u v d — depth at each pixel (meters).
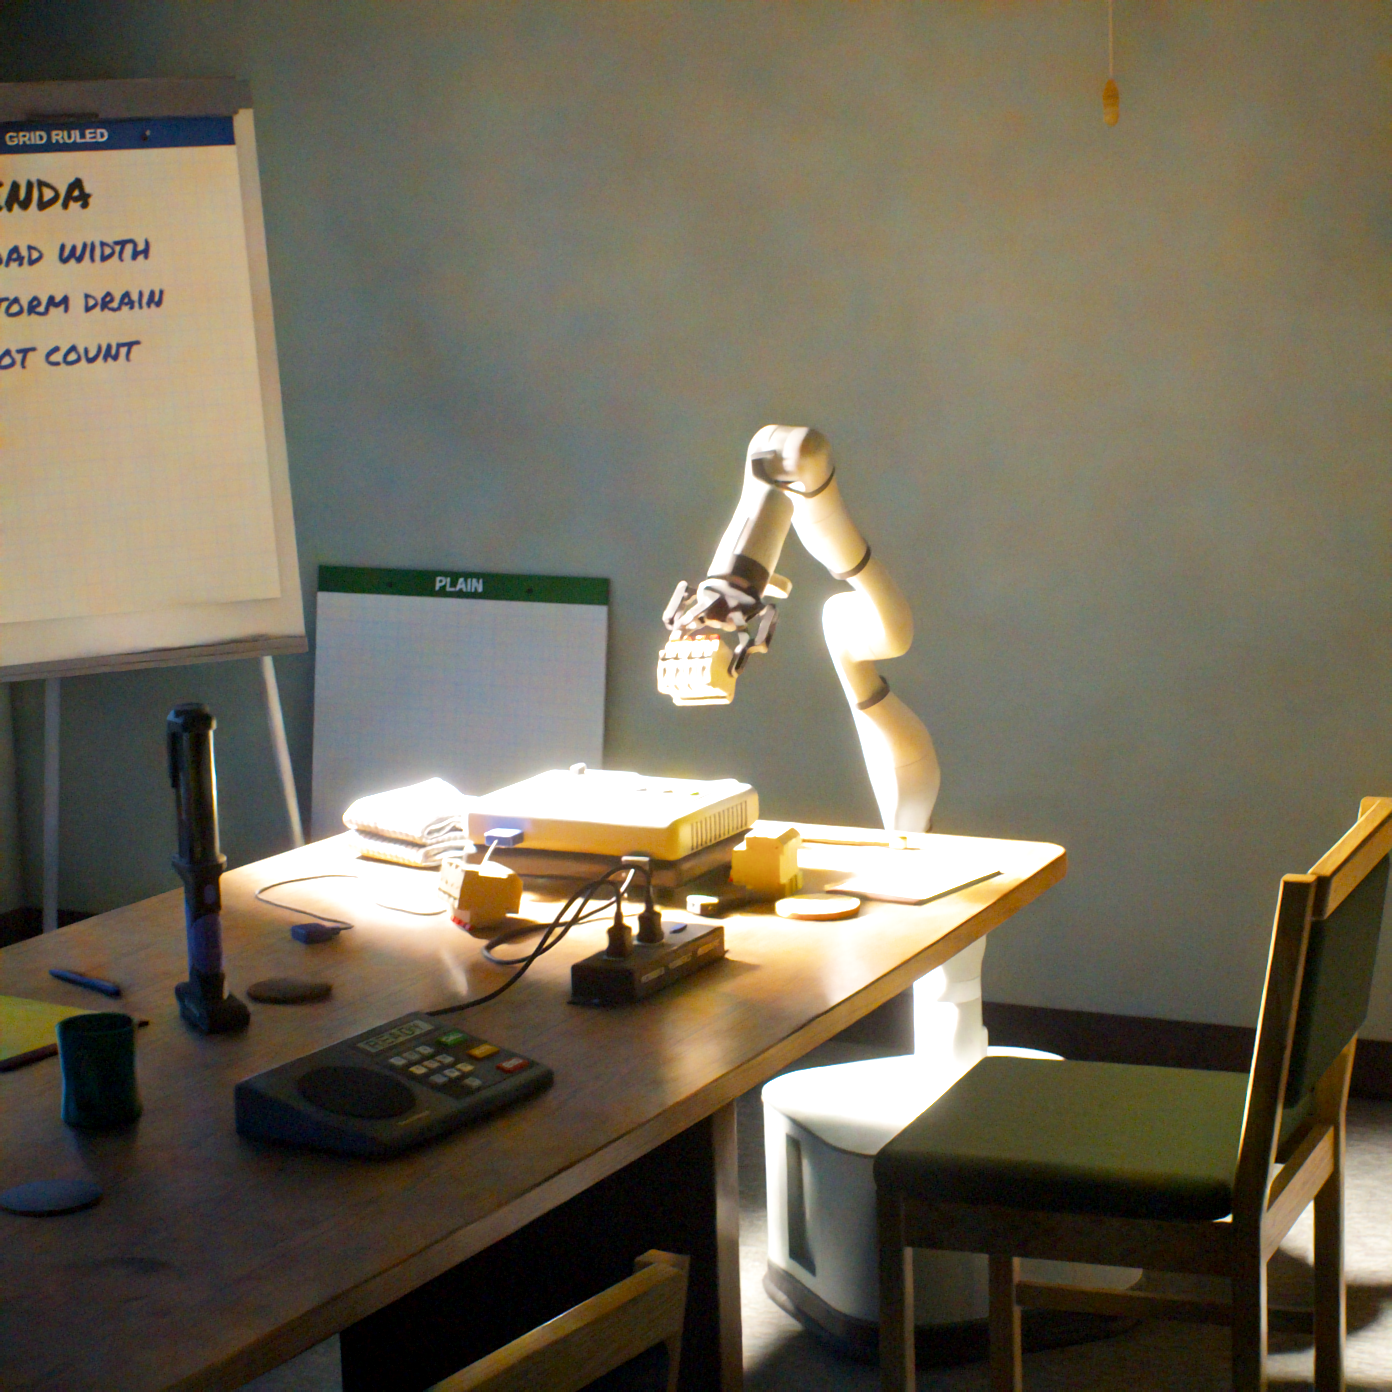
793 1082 5.286
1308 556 6.040
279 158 6.814
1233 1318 4.199
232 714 7.082
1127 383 6.131
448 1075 3.640
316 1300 3.109
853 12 6.240
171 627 6.298
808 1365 5.002
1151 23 6.004
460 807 4.772
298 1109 3.523
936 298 6.262
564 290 6.588
